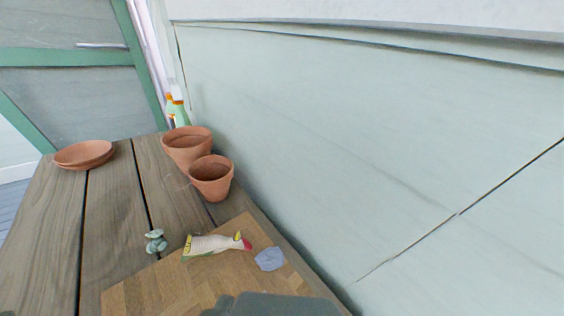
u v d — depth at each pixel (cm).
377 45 13.3
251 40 25.1
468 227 12.7
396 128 14.2
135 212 33.9
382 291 22.0
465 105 10.5
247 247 29.5
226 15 24.9
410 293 18.9
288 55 20.6
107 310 21.2
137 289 23.6
